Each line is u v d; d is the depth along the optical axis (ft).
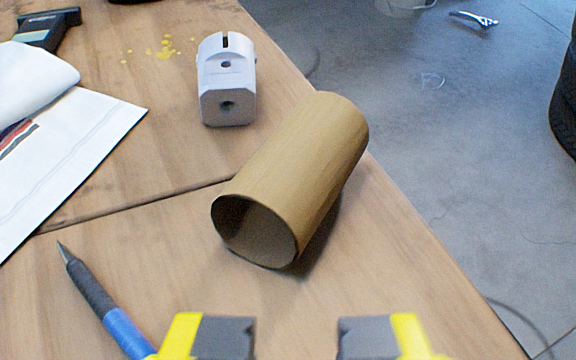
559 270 4.239
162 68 1.091
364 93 6.223
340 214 0.786
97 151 0.874
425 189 5.018
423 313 0.656
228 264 0.715
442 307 0.662
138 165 0.862
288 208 0.631
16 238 0.724
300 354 0.614
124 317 0.614
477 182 5.100
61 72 1.003
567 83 5.110
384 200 0.809
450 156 5.392
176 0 1.360
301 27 7.488
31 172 0.832
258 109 0.980
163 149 0.893
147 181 0.834
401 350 0.256
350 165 0.753
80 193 0.811
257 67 1.092
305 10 7.940
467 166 5.279
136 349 0.578
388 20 7.772
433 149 5.471
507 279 4.196
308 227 0.656
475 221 4.705
